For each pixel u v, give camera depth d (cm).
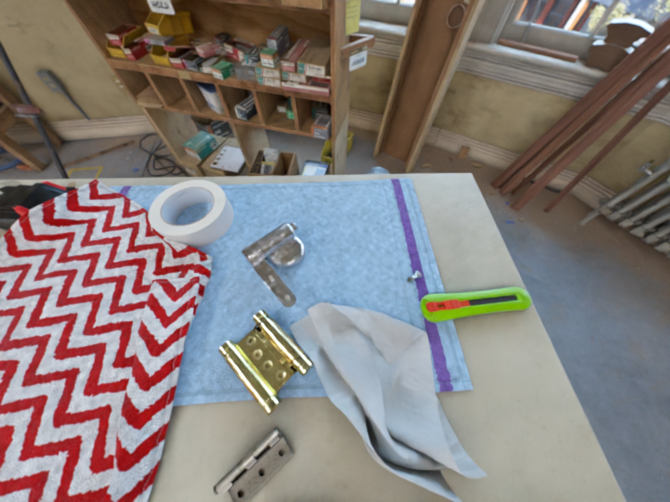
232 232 37.8
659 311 121.3
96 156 174.3
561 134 128.9
